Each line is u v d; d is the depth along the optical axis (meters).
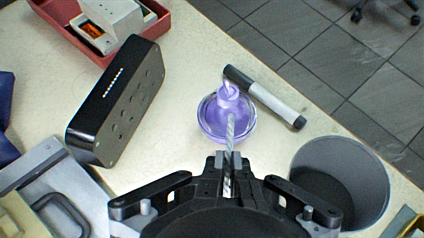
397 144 1.512
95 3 0.437
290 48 1.696
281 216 0.180
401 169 1.462
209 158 0.253
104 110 0.357
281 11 1.798
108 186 0.402
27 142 0.417
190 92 0.466
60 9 0.504
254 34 1.716
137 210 0.180
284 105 0.449
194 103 0.459
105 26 0.443
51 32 0.490
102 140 0.361
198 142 0.435
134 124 0.422
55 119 0.433
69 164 0.395
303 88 1.600
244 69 0.489
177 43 0.499
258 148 0.438
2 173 0.384
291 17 1.785
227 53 0.499
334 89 1.612
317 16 1.803
